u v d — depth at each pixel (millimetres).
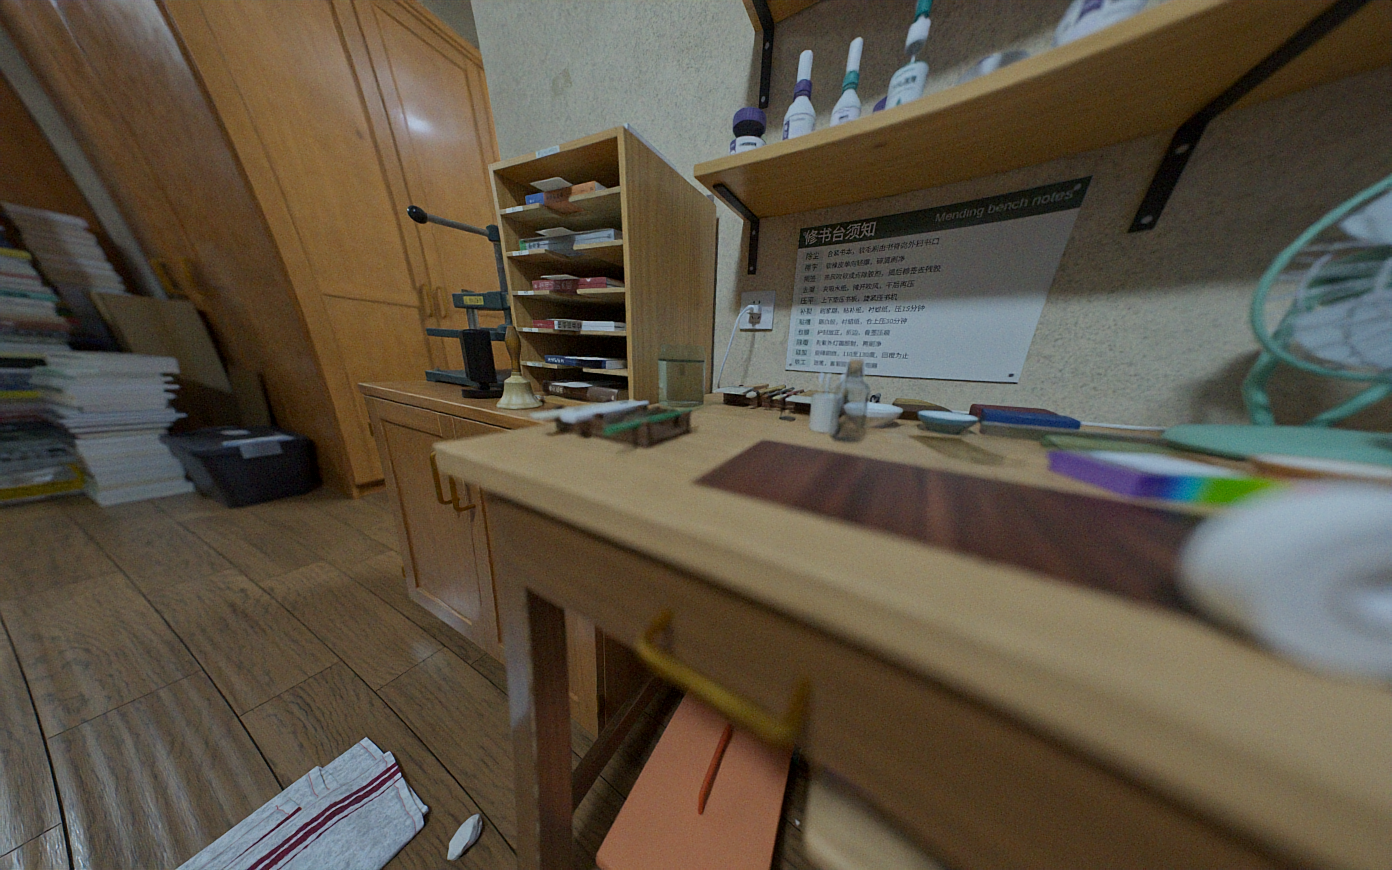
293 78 1516
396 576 1248
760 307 782
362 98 1652
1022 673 136
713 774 612
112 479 1735
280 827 654
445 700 843
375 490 1878
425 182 1839
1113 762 141
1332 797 112
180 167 1658
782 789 599
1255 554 135
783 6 652
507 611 394
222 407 2175
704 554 201
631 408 437
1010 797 161
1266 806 117
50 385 1701
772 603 200
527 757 439
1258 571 134
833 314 726
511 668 417
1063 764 149
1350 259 407
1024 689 137
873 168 552
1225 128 491
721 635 226
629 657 748
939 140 487
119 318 1947
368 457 1794
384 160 1711
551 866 496
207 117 1416
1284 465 324
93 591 1231
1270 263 494
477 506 751
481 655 950
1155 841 142
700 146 795
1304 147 475
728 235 805
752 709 182
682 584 233
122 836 694
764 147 531
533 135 1023
